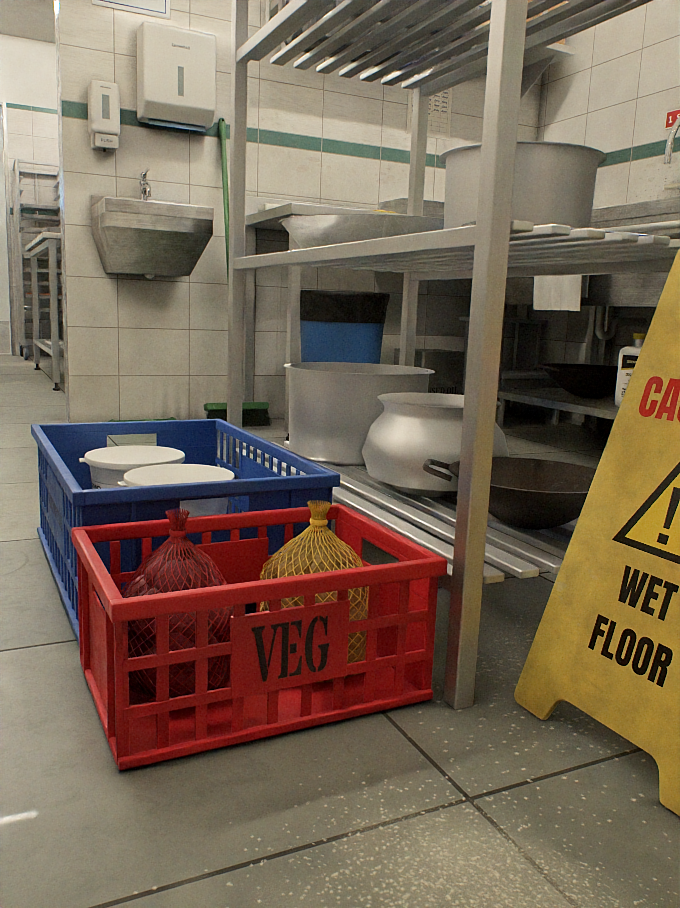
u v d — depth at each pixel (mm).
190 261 2992
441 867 710
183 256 2960
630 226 2432
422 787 828
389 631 1085
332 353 3108
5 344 6727
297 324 2884
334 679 942
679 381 902
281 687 907
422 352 3303
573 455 2886
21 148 6437
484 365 911
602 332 3089
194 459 1780
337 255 1250
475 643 986
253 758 869
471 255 1299
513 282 3058
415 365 3351
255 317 3414
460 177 1183
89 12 2907
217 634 958
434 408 1322
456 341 3898
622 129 3379
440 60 1649
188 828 749
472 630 979
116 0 2936
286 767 855
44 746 877
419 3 1362
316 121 3369
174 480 1381
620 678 885
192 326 3299
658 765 823
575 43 3611
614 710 883
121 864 698
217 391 3401
